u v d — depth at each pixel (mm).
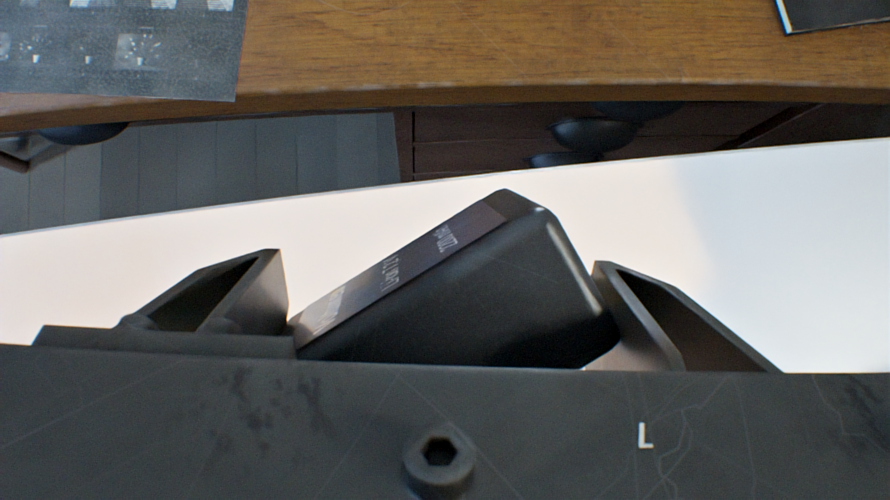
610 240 232
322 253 227
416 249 113
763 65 400
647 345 85
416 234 229
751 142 699
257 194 1119
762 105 579
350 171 1129
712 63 398
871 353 233
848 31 405
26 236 223
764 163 237
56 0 383
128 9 384
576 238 232
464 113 585
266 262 107
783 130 648
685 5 401
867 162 239
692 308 99
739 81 399
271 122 1130
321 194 230
